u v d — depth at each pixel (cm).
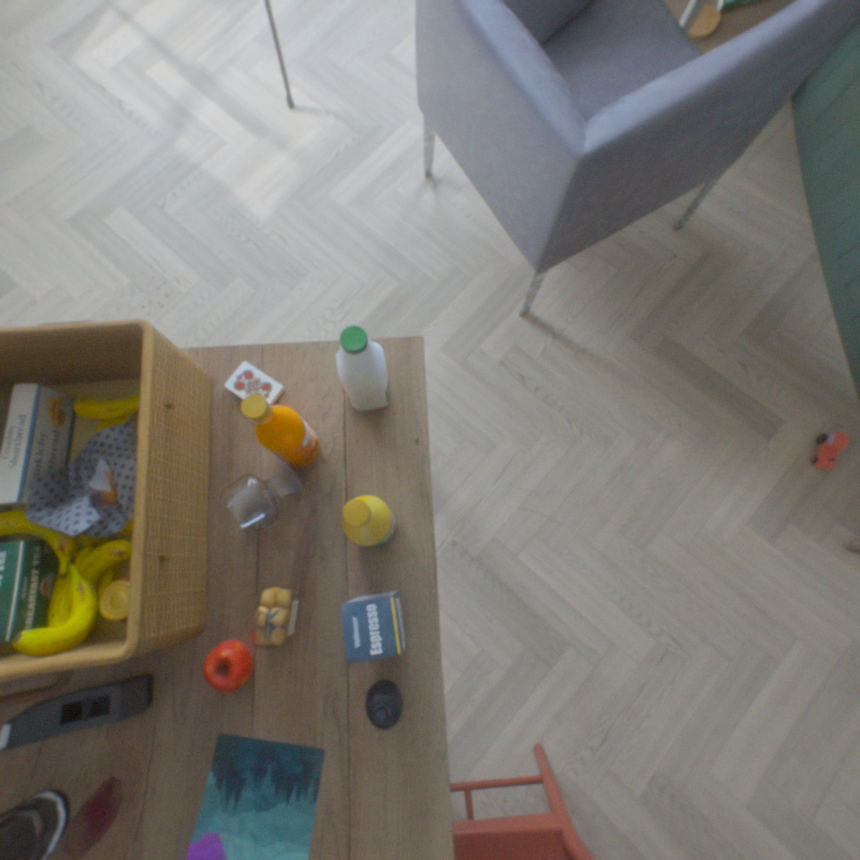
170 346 79.8
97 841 77.6
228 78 207.1
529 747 145.3
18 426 81.4
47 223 191.7
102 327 74.6
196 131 201.1
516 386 172.3
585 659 150.8
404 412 92.6
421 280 183.0
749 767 143.8
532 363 174.3
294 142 199.0
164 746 79.9
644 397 170.4
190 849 76.7
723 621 152.6
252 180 195.0
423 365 94.8
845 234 170.8
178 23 213.2
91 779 79.3
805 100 191.4
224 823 77.2
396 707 74.0
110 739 80.4
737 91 117.8
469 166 151.9
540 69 115.6
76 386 92.8
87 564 79.2
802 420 167.4
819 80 185.7
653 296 179.5
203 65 208.7
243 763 79.0
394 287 182.6
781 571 155.9
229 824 77.2
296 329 179.2
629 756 144.4
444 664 151.2
